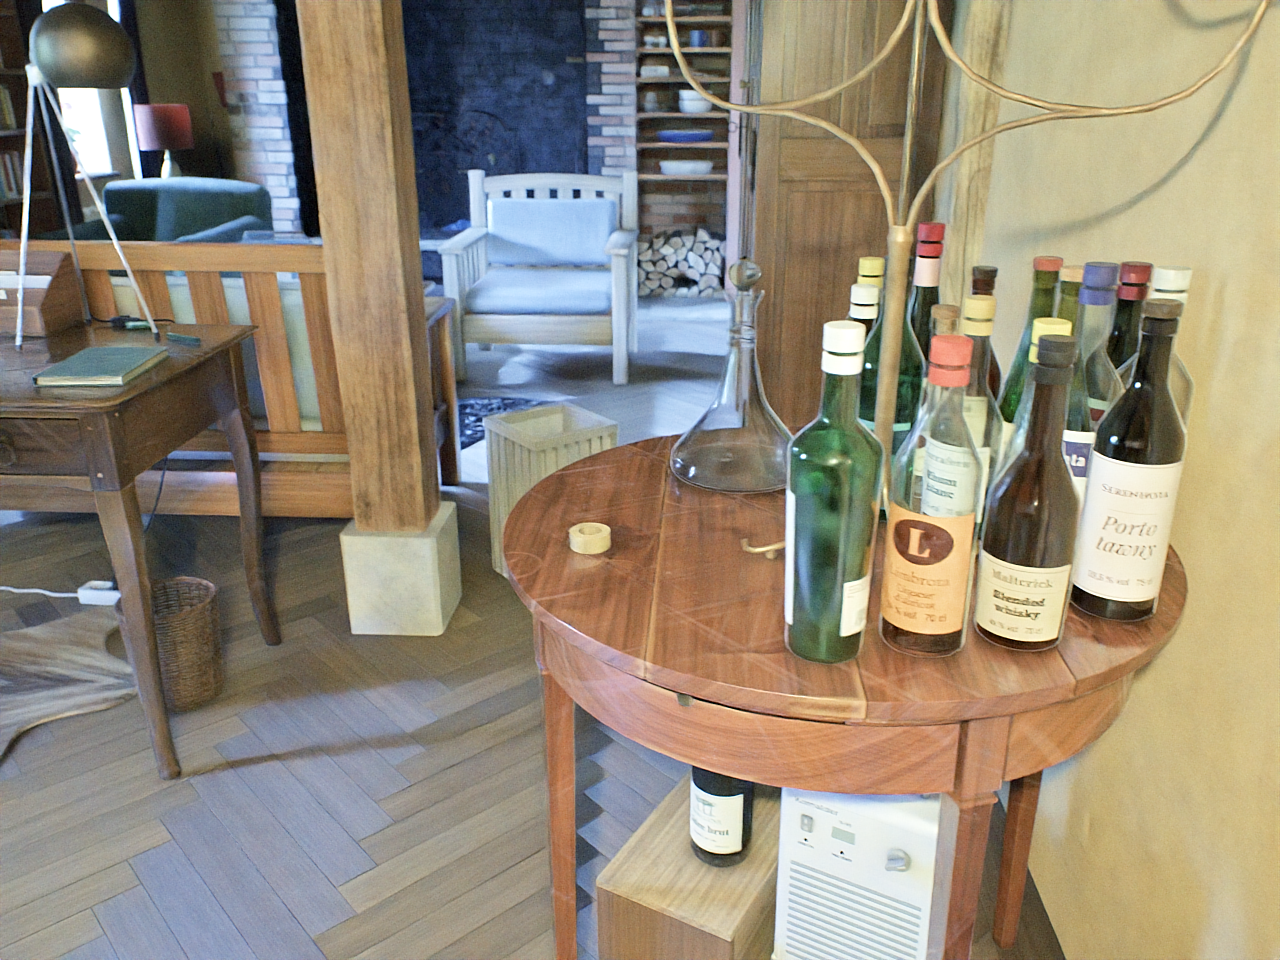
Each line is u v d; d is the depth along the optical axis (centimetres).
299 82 642.5
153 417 194.3
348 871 180.5
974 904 107.8
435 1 670.0
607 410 431.8
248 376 273.9
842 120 258.0
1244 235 113.2
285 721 222.5
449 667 242.6
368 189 222.9
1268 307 108.1
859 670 98.2
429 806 196.5
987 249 214.9
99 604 272.4
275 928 168.8
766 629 105.5
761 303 274.5
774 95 256.5
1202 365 121.7
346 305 231.6
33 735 218.7
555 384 468.9
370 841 187.5
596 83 606.9
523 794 199.5
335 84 215.8
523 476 267.5
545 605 110.4
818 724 98.9
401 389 237.6
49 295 218.4
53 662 243.4
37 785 203.4
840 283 272.3
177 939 166.9
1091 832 153.0
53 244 253.9
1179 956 125.4
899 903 122.4
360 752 212.2
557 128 692.9
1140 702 136.8
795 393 283.3
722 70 642.6
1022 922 169.7
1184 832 124.3
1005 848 159.6
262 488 278.9
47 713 224.0
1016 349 193.3
